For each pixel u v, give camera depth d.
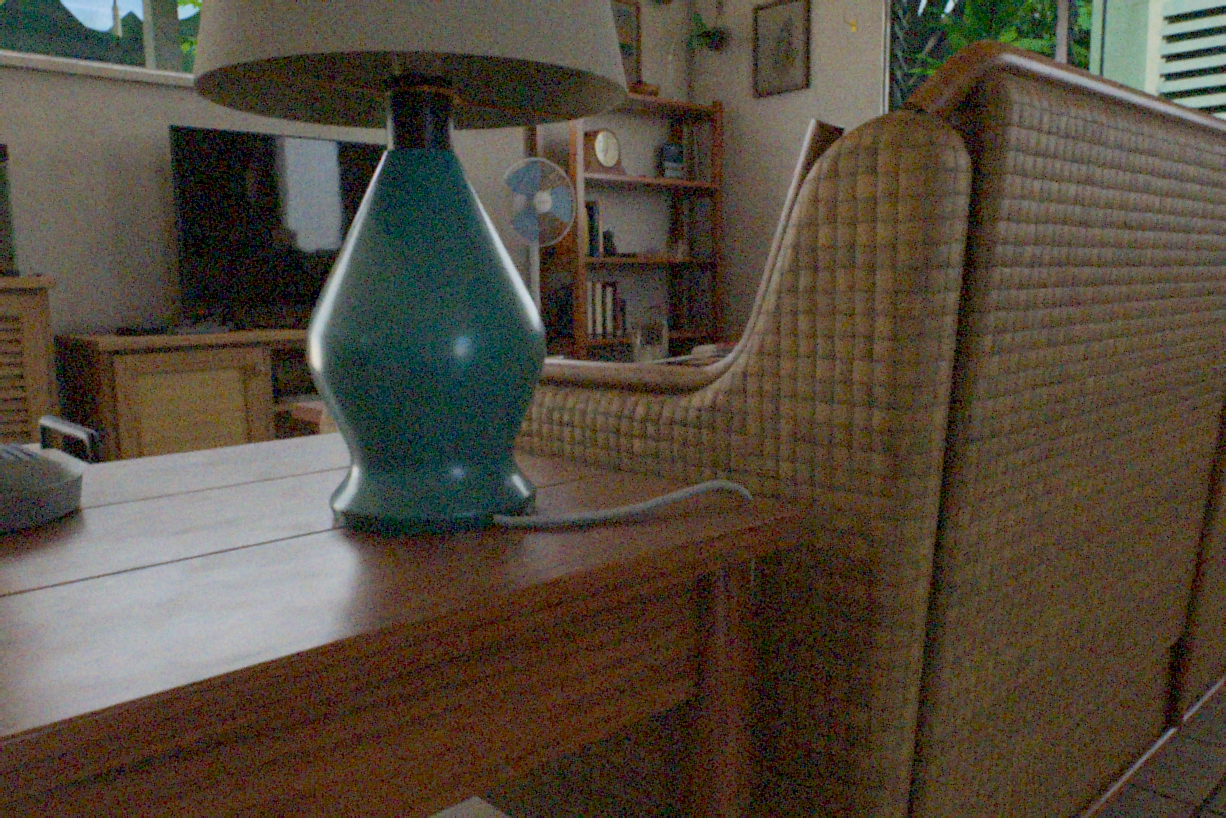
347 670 0.374
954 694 0.668
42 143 2.833
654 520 0.549
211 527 0.547
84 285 2.945
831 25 4.084
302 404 2.079
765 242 4.454
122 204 2.997
